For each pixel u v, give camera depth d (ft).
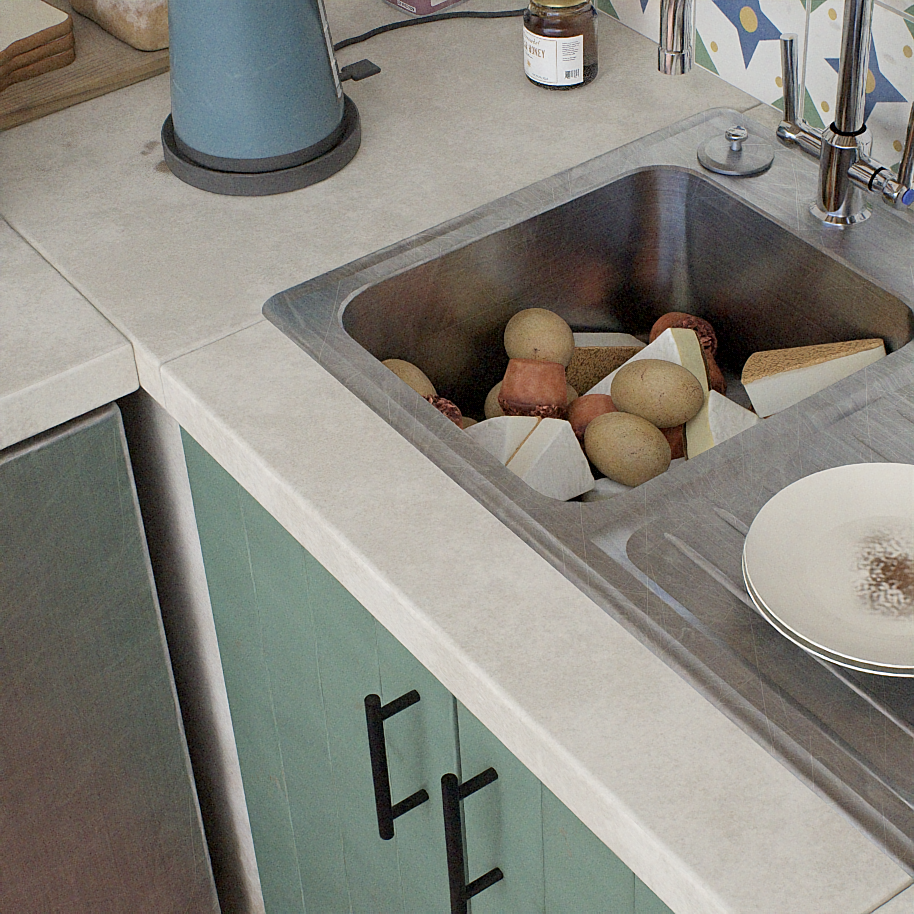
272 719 5.785
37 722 5.780
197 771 6.799
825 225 5.414
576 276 5.755
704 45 6.095
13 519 5.338
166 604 6.273
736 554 4.440
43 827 6.022
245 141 5.619
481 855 4.826
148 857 6.387
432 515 4.574
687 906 3.793
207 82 5.547
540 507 4.565
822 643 4.089
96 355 5.132
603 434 5.217
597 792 3.923
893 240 5.350
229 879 7.044
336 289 5.295
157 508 5.931
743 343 5.772
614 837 3.941
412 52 6.329
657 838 3.810
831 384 5.278
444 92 6.117
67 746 5.906
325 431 4.835
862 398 4.836
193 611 6.059
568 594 4.347
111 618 5.745
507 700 4.117
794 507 4.438
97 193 5.751
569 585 4.369
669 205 5.772
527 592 4.358
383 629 4.751
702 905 3.737
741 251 5.629
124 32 6.264
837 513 4.444
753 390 5.298
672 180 5.726
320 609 5.060
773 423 4.764
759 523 4.387
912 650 4.085
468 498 4.614
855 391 4.845
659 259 5.876
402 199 5.646
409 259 5.391
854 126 5.256
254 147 5.630
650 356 5.506
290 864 6.254
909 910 3.649
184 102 5.647
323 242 5.491
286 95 5.572
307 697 5.436
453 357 5.610
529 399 5.324
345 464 4.733
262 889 6.661
